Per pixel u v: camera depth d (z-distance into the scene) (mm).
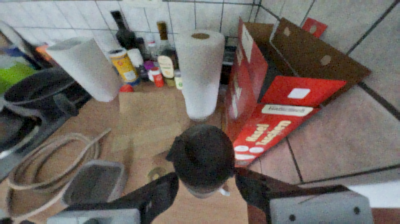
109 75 426
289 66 174
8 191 244
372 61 78
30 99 419
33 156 297
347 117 90
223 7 376
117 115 408
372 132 74
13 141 313
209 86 275
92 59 358
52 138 343
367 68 79
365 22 84
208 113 366
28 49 597
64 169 288
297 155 137
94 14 445
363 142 78
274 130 146
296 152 139
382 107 71
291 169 143
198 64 222
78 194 231
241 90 170
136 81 512
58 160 302
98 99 440
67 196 215
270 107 113
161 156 317
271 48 213
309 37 131
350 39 93
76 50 311
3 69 429
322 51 114
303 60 137
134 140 342
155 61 506
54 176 277
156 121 389
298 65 144
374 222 844
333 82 87
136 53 432
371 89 78
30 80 440
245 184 94
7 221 140
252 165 266
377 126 72
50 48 302
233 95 225
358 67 84
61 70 494
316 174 110
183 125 385
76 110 335
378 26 76
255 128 146
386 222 841
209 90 286
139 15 427
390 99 67
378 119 72
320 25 119
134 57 437
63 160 302
